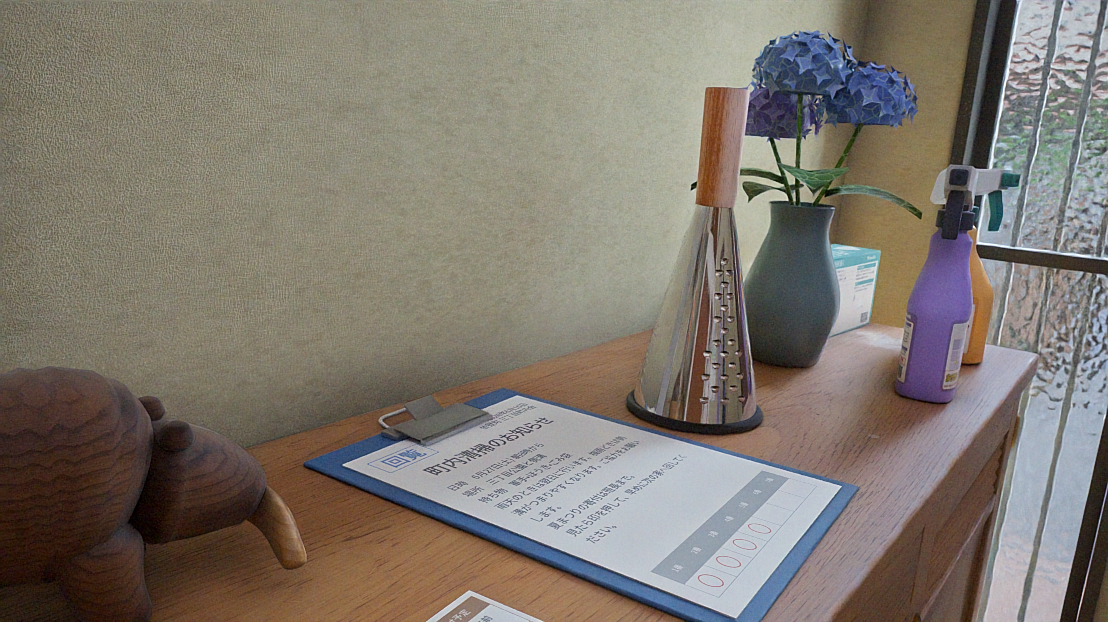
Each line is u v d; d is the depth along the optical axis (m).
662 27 0.935
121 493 0.353
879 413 0.761
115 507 0.353
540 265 0.835
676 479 0.573
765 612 0.422
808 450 0.657
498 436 0.630
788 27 1.210
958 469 0.676
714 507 0.533
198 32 0.510
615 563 0.456
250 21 0.536
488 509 0.510
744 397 0.688
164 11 0.492
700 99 1.037
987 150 1.445
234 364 0.574
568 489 0.546
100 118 0.474
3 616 0.382
